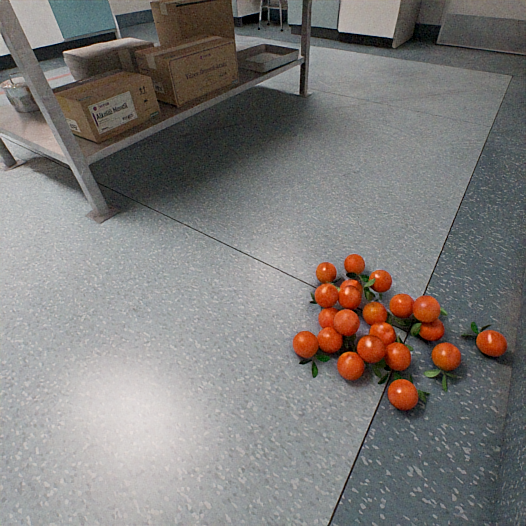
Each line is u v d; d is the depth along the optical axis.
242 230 1.107
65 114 1.085
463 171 1.380
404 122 1.744
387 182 1.319
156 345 0.799
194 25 1.689
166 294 0.912
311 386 0.725
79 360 0.771
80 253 1.032
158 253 1.030
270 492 0.587
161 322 0.846
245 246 1.051
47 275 0.965
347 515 0.563
